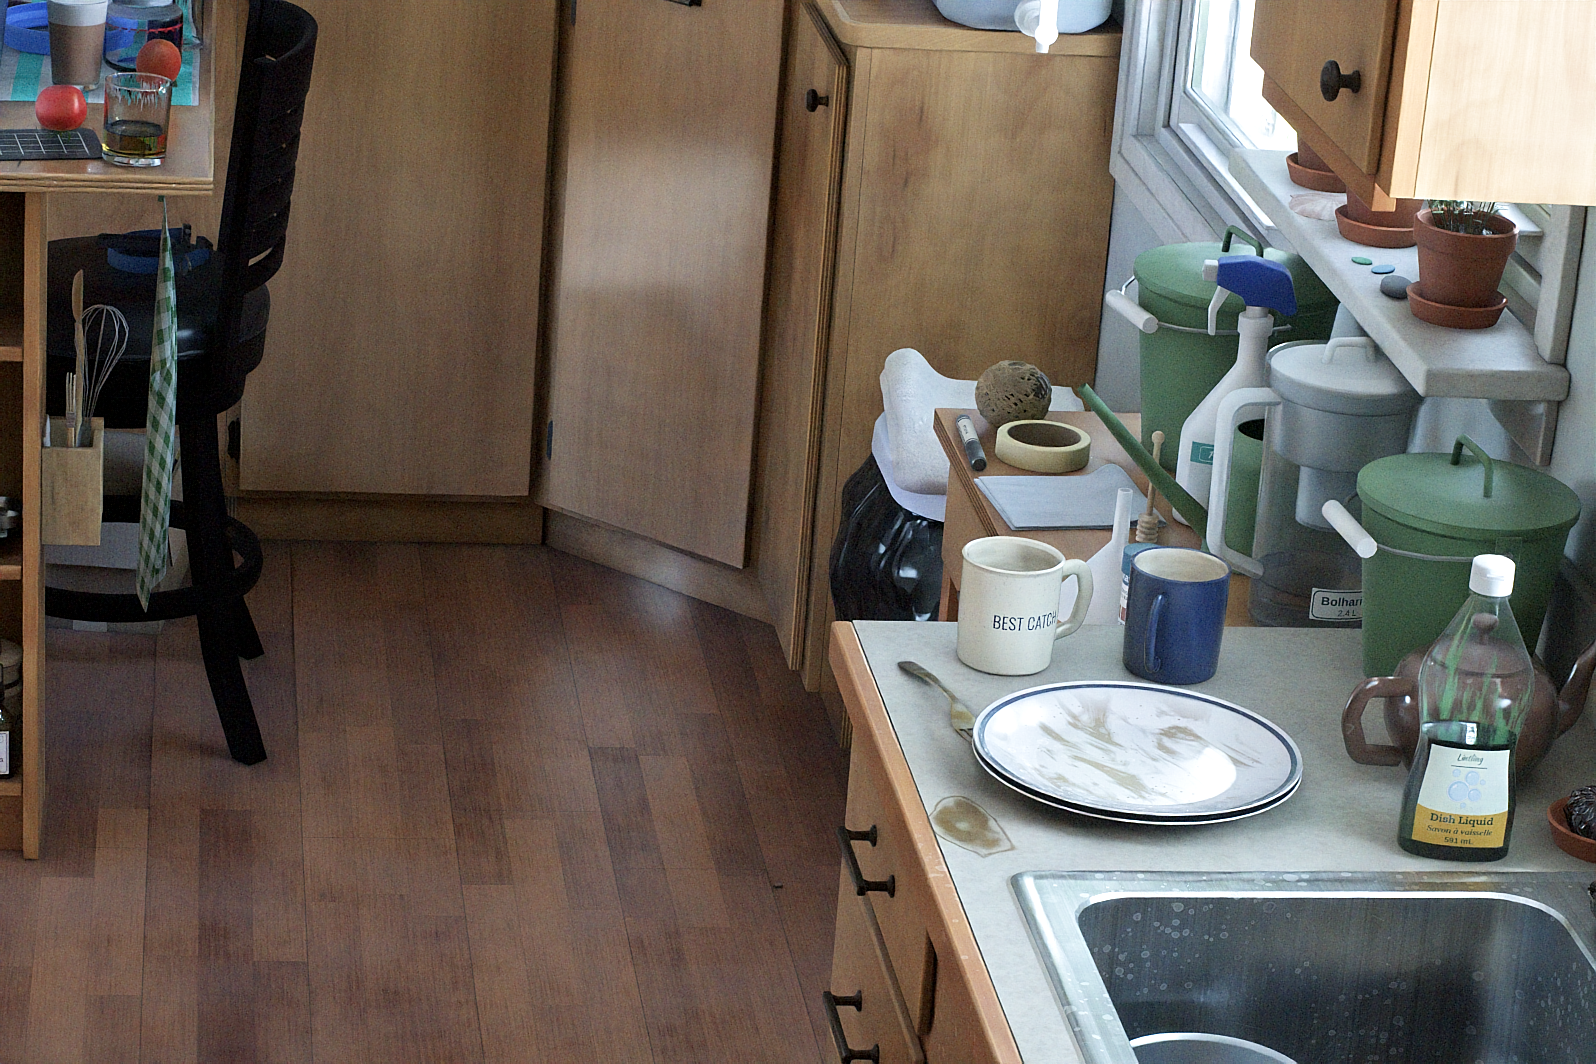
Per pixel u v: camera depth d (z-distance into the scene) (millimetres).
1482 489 3278
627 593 5889
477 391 5871
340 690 5467
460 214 5767
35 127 4693
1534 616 3287
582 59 5665
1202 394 3908
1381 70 2863
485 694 5492
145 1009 4547
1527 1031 2965
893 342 5189
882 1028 3219
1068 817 3040
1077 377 5242
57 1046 4447
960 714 3198
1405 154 2858
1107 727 3173
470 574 5914
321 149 5702
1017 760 3085
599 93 5662
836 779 5308
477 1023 4580
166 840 4975
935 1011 2992
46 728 5270
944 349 5202
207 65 5027
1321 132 3046
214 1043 4484
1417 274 3661
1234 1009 2958
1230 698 3289
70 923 4738
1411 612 3274
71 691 5393
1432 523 3225
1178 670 3296
